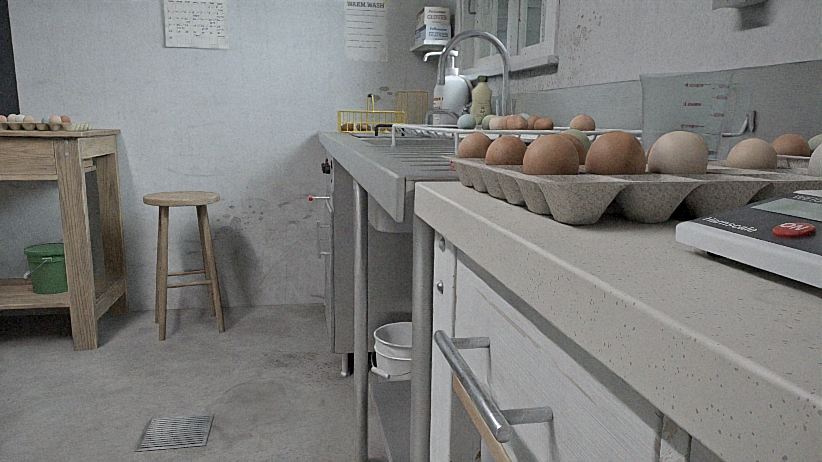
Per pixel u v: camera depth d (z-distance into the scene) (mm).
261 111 3014
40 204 2907
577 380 354
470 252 484
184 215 3039
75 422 1961
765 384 180
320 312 3092
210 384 2248
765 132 953
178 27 2867
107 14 2809
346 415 2028
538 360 411
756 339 207
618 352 263
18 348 2569
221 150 3014
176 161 2984
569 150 459
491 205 520
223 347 2608
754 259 286
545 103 1781
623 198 437
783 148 714
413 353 805
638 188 420
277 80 3001
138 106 2906
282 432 1914
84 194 2453
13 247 2920
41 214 2916
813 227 284
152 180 2980
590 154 482
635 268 304
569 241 370
